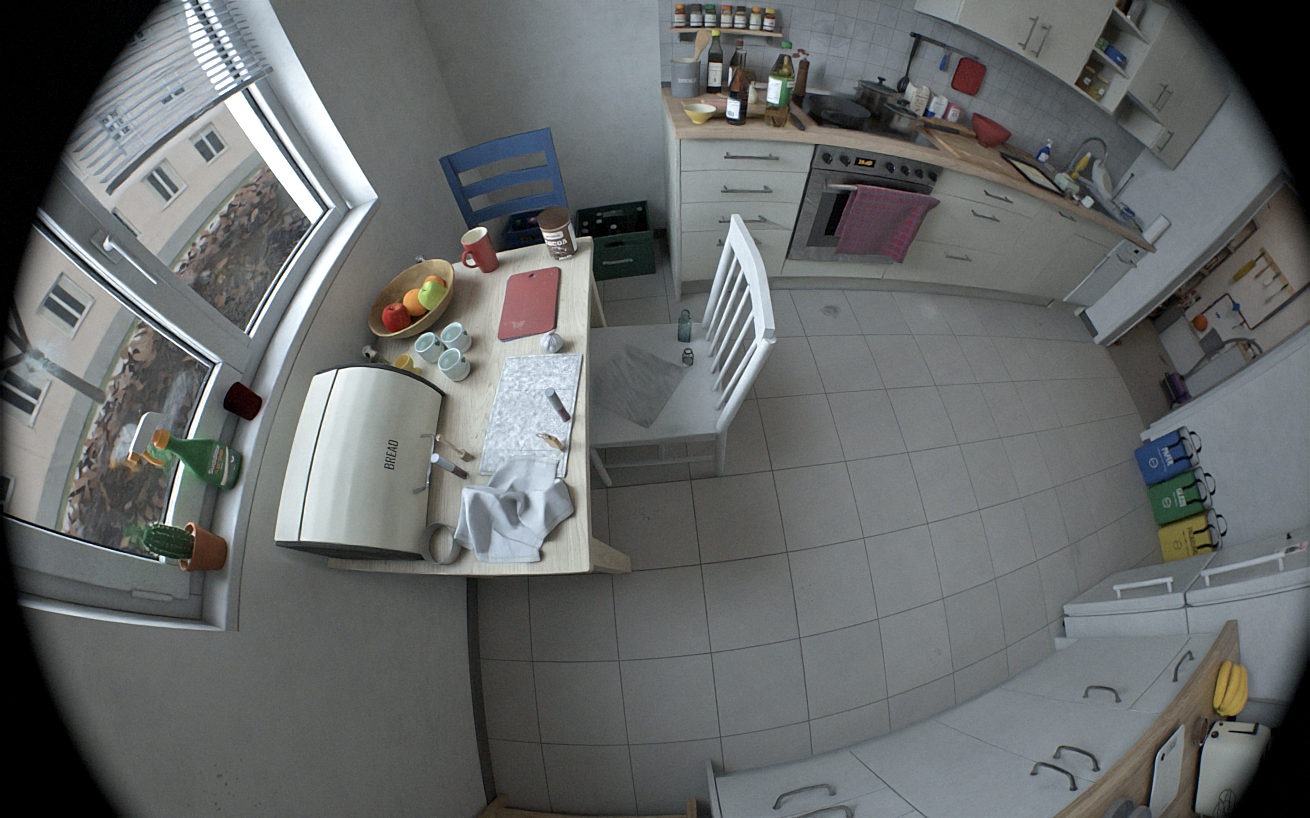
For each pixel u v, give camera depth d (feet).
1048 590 3.719
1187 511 3.012
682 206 4.134
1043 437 4.747
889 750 2.583
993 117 3.558
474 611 3.898
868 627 3.826
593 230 6.070
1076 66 1.656
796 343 5.485
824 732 3.336
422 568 1.932
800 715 3.450
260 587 1.319
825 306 5.811
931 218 4.179
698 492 4.587
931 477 4.562
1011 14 1.493
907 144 3.178
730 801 2.351
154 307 0.763
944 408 5.000
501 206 3.664
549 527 1.981
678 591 4.111
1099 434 4.727
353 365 1.873
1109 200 3.882
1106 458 4.509
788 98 2.754
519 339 2.601
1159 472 3.784
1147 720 0.922
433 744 2.443
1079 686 1.980
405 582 2.830
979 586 3.890
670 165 4.064
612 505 4.541
